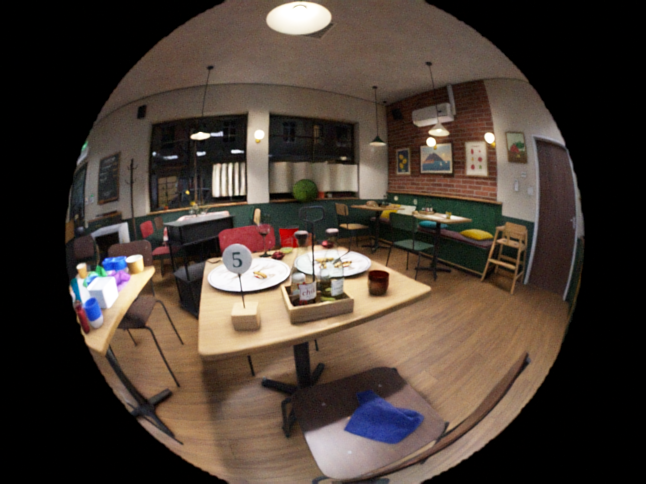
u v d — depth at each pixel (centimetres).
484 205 258.0
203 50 155.2
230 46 167.1
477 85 206.2
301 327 48.3
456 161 291.0
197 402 80.9
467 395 81.1
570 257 123.1
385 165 441.1
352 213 430.4
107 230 141.8
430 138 328.5
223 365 116.1
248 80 278.3
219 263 90.5
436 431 36.9
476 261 239.4
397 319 172.6
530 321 125.4
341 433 42.7
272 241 154.8
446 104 260.1
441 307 183.8
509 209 219.7
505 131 195.0
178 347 123.4
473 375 95.1
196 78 225.0
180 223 153.4
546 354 72.0
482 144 238.3
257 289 67.3
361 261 90.8
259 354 131.6
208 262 91.4
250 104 302.2
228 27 122.7
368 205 371.9
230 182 317.1
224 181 311.6
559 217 143.6
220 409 80.9
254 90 297.5
